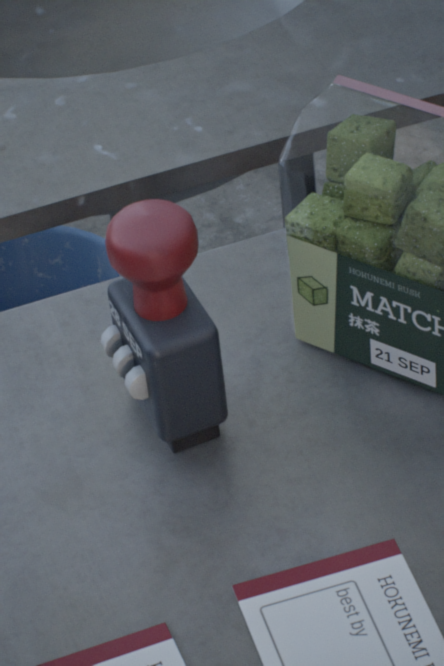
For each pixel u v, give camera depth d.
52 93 0.819
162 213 0.608
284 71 0.815
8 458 0.654
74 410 0.669
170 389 0.626
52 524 0.629
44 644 0.591
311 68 0.815
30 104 0.815
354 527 0.616
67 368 0.686
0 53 1.034
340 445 0.644
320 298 0.662
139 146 0.784
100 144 0.788
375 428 0.649
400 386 0.663
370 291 0.644
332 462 0.639
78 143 0.790
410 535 0.611
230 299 0.706
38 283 1.702
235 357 0.682
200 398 0.634
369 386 0.664
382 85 0.801
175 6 1.052
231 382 0.673
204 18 1.041
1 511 0.636
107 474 0.644
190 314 0.625
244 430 0.654
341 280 0.650
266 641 0.582
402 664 0.570
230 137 0.783
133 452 0.651
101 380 0.680
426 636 0.577
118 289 0.639
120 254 0.603
